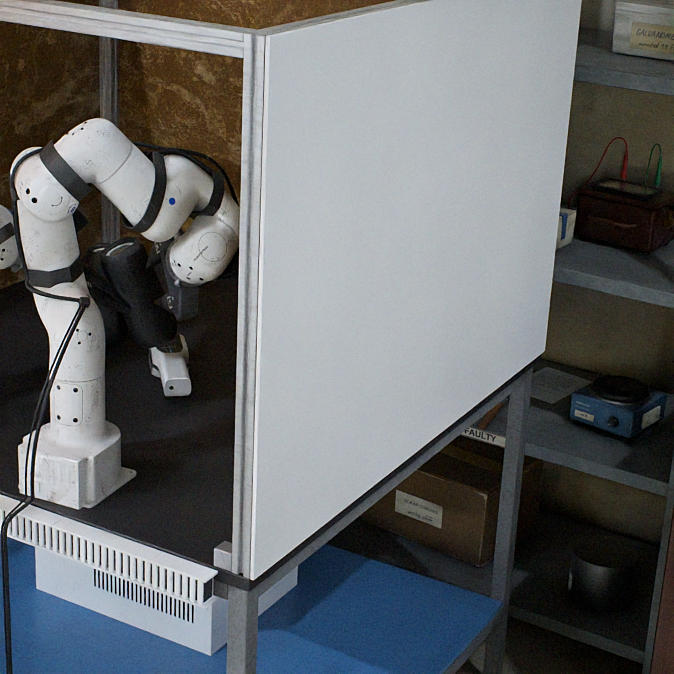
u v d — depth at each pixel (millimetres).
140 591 2711
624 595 3081
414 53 1978
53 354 2040
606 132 3165
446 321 2281
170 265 2111
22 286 2936
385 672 2646
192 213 2080
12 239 2199
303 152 1771
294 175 1763
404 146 2014
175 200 2009
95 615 2779
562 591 3156
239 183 2978
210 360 2611
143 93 3036
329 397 1978
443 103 2096
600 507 3437
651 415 2994
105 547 1980
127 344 2665
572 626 3027
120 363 2577
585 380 3286
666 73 2635
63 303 2037
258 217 1727
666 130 3090
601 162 3191
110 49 3011
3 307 2817
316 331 1902
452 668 2710
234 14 2866
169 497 2107
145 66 3013
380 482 2206
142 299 2358
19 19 1825
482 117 2232
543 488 3509
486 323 2435
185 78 2971
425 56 2010
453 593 2917
